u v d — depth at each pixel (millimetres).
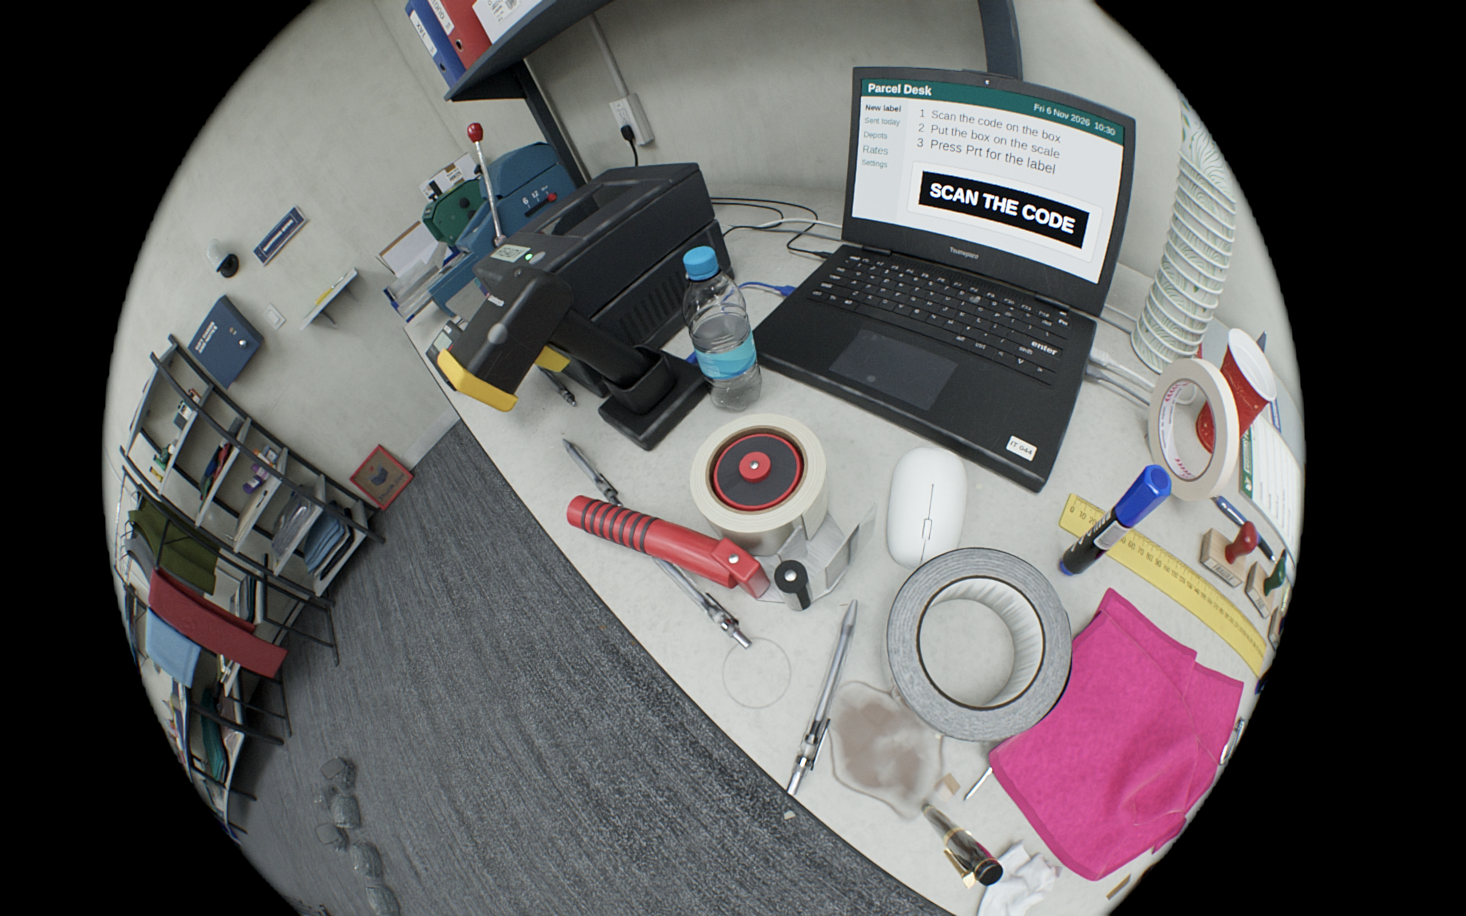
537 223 472
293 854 887
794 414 394
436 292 806
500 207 812
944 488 273
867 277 441
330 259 1379
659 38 579
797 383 415
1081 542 210
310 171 1094
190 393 970
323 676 1512
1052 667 177
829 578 273
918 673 205
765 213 652
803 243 562
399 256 1390
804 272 519
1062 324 321
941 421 315
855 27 383
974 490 296
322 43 692
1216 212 116
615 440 453
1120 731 160
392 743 1214
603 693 1137
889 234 439
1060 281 319
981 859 90
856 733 235
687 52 580
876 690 246
